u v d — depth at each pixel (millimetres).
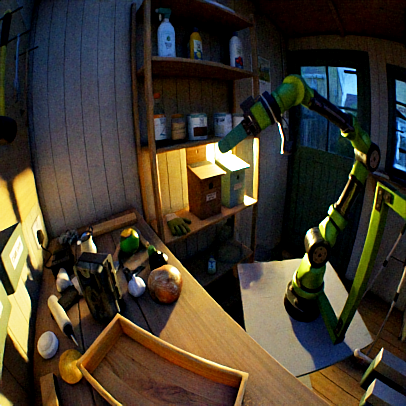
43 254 614
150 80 674
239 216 1638
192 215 1157
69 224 825
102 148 860
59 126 680
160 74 899
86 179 840
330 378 823
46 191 707
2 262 143
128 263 618
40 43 466
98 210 918
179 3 672
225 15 814
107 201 940
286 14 1154
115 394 251
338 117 347
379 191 259
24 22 284
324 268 527
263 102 376
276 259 2020
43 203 707
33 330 324
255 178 1261
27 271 405
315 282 532
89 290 367
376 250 284
